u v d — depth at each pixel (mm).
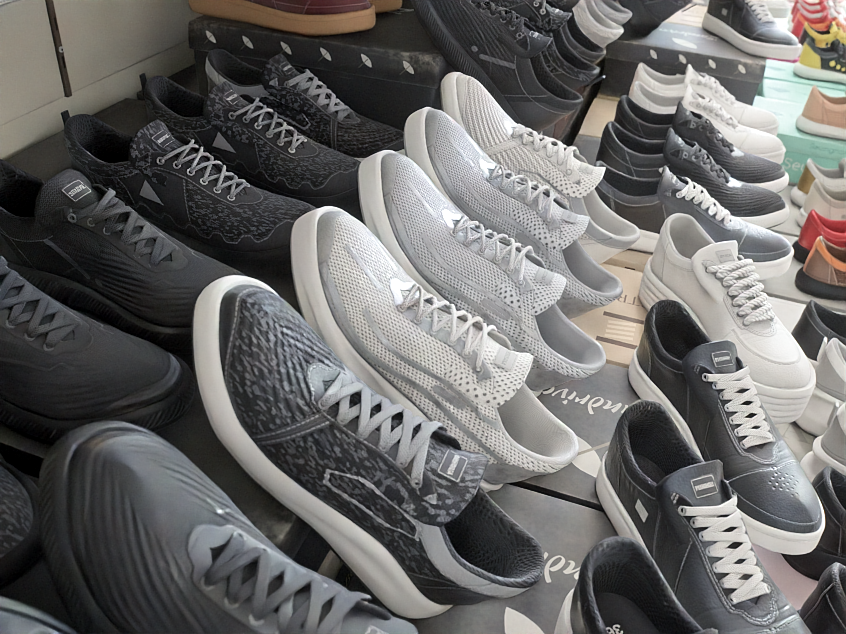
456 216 688
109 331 568
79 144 731
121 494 365
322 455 466
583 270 826
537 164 849
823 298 1173
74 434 376
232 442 463
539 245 768
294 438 464
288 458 468
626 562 512
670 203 967
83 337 552
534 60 978
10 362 527
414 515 472
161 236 648
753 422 654
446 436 497
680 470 561
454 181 746
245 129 814
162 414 532
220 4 1024
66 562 357
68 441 372
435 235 659
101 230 623
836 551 718
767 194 1065
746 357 744
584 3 1214
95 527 358
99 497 361
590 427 736
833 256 1136
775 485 622
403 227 651
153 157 712
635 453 674
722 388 667
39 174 890
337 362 507
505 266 663
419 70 951
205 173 719
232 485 522
